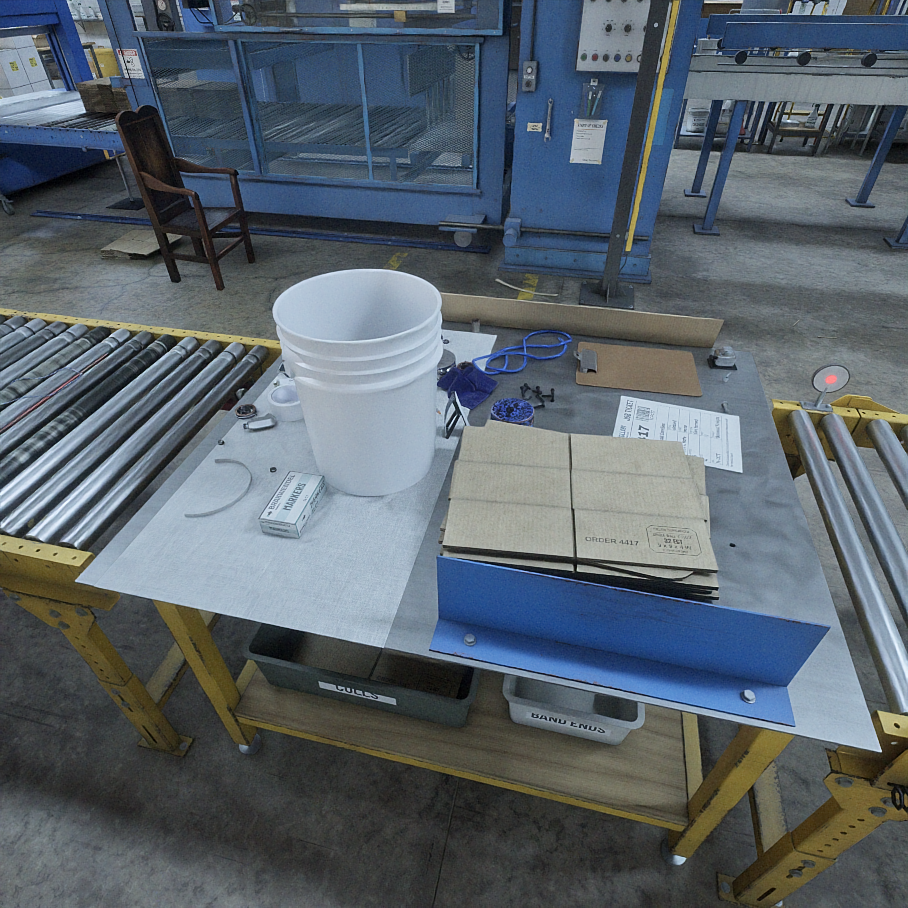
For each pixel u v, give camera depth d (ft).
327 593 3.247
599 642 2.921
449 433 4.291
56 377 5.008
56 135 16.086
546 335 5.566
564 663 2.901
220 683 4.492
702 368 5.091
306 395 3.424
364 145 14.271
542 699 4.810
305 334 3.751
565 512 3.414
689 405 4.655
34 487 4.047
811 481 4.058
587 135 11.896
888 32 12.545
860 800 3.071
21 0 18.061
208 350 5.398
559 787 4.304
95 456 4.238
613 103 11.445
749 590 3.257
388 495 3.857
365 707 4.779
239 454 4.192
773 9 21.885
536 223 13.253
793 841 3.691
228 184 15.310
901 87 13.046
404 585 3.288
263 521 3.525
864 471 4.027
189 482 3.962
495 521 3.359
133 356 5.452
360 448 3.543
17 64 25.250
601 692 2.797
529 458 3.795
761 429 4.407
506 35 11.885
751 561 3.418
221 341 5.547
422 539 3.556
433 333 3.312
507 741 4.563
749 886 4.206
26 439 4.483
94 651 4.208
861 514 3.814
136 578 3.332
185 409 4.767
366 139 13.694
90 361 5.286
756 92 13.695
